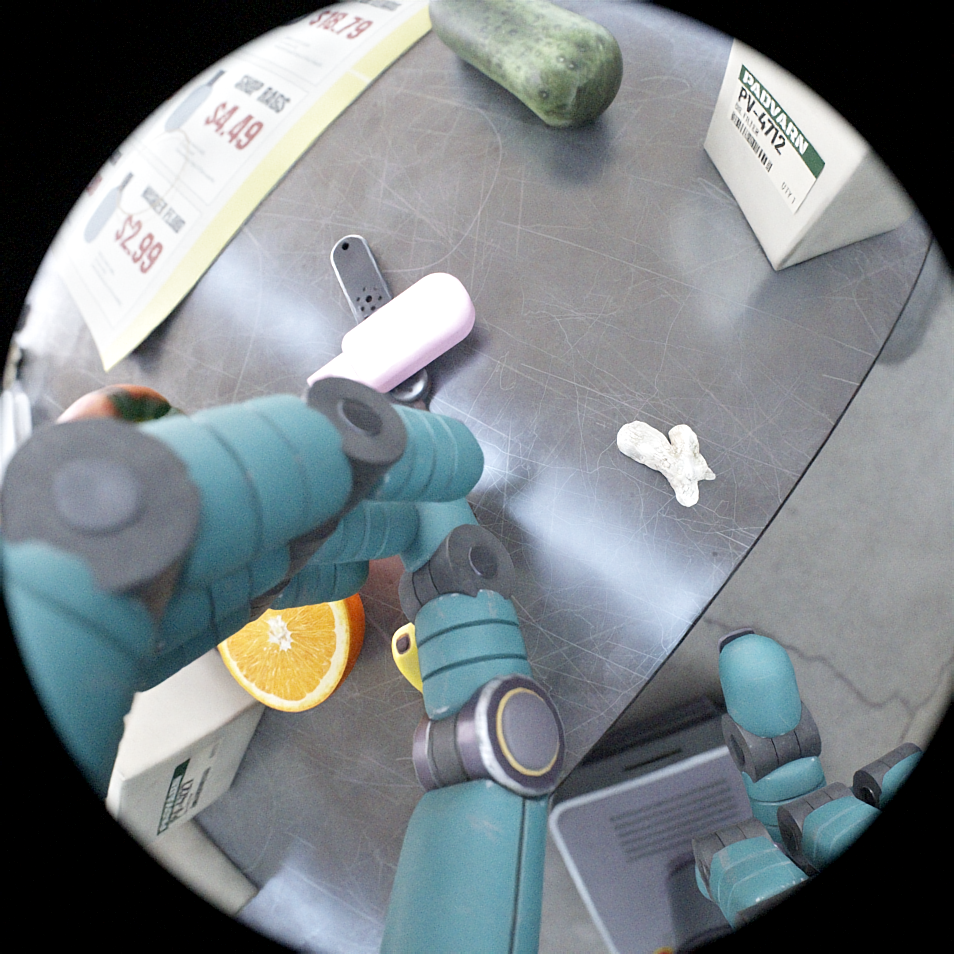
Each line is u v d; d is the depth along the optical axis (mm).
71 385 298
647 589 217
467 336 239
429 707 129
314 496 84
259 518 74
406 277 247
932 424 1034
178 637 88
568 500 226
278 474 76
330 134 263
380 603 242
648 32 227
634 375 222
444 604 138
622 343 224
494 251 238
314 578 152
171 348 278
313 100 264
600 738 218
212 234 274
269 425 81
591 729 219
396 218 250
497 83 243
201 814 262
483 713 115
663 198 222
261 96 271
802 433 206
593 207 229
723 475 212
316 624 202
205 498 65
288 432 82
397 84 256
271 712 253
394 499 114
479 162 242
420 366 224
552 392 229
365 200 255
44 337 311
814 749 161
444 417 127
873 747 1025
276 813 250
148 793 171
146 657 55
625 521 220
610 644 219
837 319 204
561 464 227
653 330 221
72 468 51
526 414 231
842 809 125
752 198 200
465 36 207
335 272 245
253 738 255
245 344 266
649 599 216
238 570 99
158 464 61
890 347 1054
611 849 882
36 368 311
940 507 1022
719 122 193
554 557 226
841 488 1079
